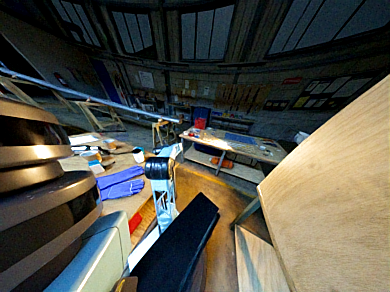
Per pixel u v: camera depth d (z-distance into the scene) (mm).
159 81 4928
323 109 3365
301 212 436
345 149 383
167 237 298
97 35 5256
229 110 4282
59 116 3816
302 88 3275
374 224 302
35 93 5794
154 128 2128
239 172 1886
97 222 173
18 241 87
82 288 113
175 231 310
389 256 284
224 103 4200
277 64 3206
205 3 3289
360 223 317
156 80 4967
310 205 414
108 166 944
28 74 7510
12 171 94
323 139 452
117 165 963
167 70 4510
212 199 1549
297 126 3749
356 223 321
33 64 5173
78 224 111
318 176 418
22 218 87
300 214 438
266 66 3288
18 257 88
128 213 624
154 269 255
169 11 3781
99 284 131
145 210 1138
